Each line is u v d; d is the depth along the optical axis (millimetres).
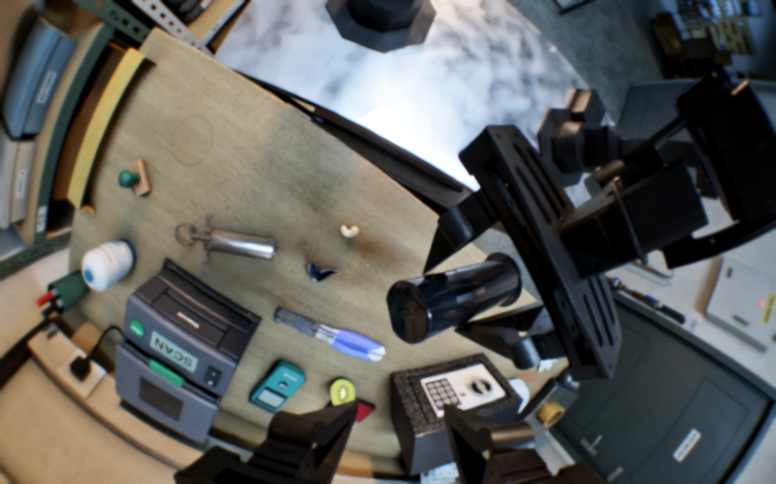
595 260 93
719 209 820
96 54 188
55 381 142
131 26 227
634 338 1239
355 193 393
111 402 222
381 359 494
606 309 110
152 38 219
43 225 229
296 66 362
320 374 472
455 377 483
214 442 337
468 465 98
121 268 270
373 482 476
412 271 454
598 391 1275
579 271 101
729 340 523
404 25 359
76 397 164
